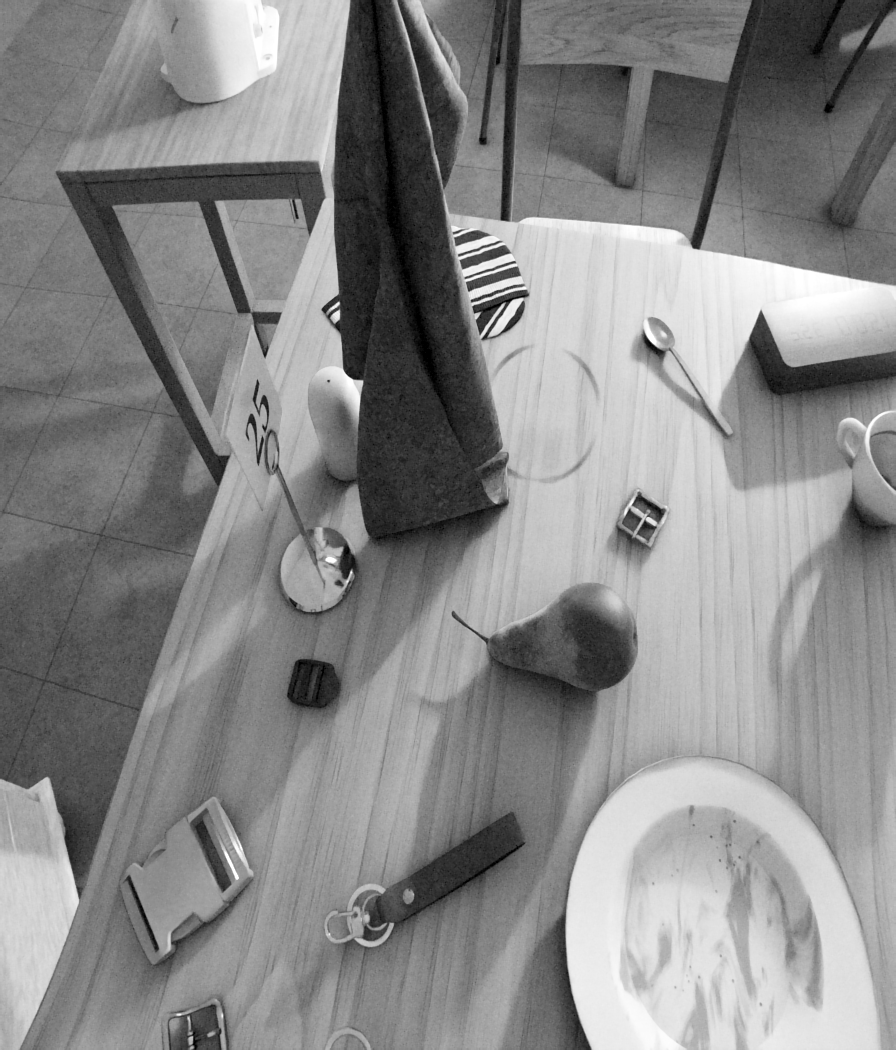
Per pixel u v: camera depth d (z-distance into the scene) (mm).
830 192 1844
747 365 634
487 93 1851
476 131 2002
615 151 1940
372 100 333
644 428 609
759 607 532
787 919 432
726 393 621
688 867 451
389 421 480
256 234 1852
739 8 887
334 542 564
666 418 612
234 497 596
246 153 852
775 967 421
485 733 500
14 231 1925
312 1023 425
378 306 421
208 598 556
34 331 1746
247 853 471
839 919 419
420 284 415
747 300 669
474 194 1881
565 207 1844
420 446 497
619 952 426
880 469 565
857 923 417
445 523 576
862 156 1647
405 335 430
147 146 874
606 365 641
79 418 1610
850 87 2039
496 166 1929
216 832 474
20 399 1647
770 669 511
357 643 534
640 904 443
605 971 416
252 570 565
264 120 881
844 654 512
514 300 677
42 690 1321
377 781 488
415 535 572
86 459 1556
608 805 456
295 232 1848
